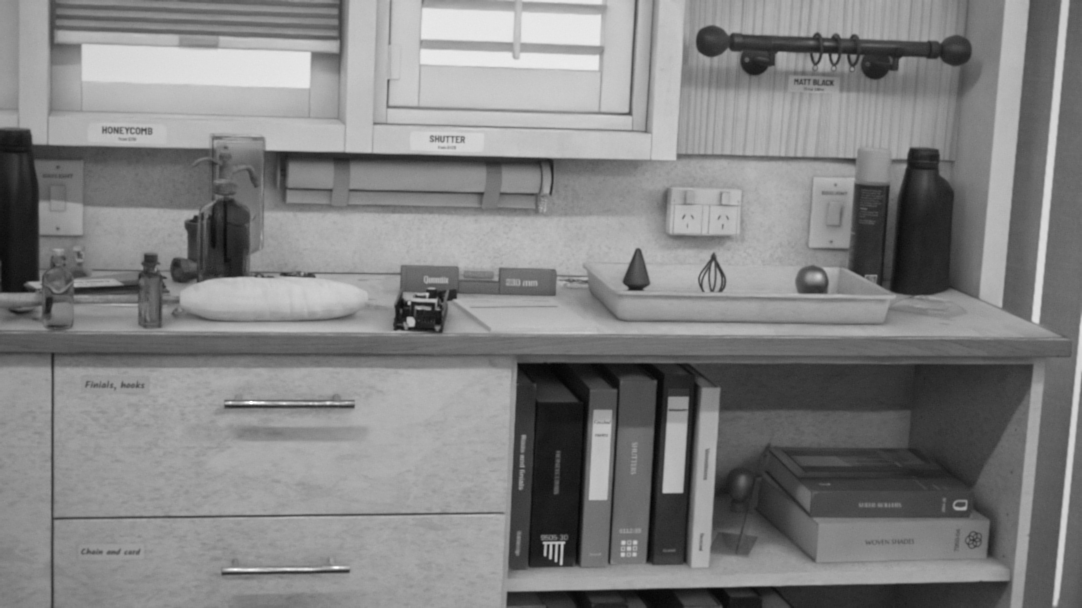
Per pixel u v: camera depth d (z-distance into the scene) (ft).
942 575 9.318
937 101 10.284
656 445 9.135
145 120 9.120
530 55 9.789
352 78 9.275
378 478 8.568
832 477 9.633
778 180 10.237
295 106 9.578
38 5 8.927
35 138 9.034
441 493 8.638
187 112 9.480
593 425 8.972
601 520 9.066
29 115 9.010
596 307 9.254
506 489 8.765
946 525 9.444
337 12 9.396
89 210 9.557
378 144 9.359
